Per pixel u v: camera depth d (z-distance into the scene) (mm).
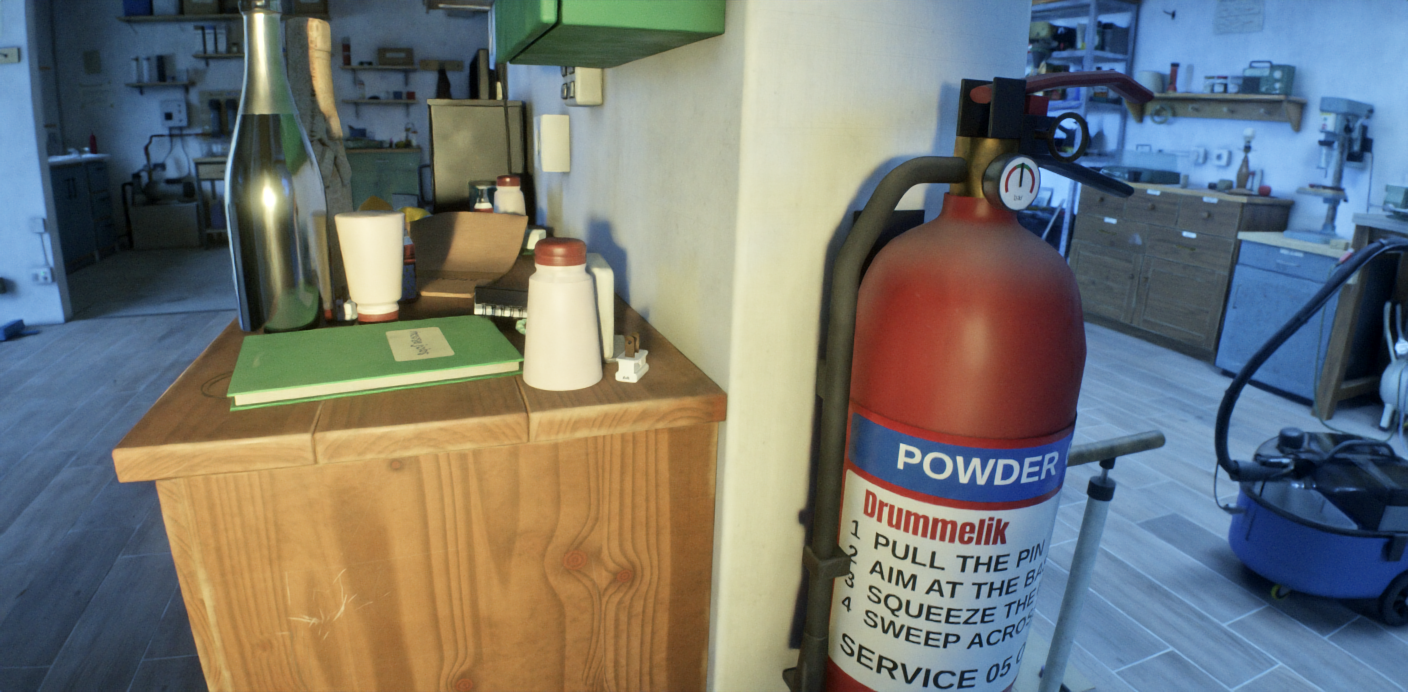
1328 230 3014
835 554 467
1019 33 520
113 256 5818
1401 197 2270
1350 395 2794
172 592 1598
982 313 388
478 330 629
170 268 5326
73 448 2290
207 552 457
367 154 6385
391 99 6813
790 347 531
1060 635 1122
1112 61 4316
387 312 668
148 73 5967
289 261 604
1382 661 1335
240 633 478
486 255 986
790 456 558
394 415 477
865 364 436
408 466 485
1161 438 1056
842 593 477
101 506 1943
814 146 493
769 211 495
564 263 512
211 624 470
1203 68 3765
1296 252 2902
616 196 817
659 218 666
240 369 515
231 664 482
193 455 424
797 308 523
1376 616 1497
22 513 1865
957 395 396
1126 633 1535
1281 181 3409
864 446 442
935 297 400
